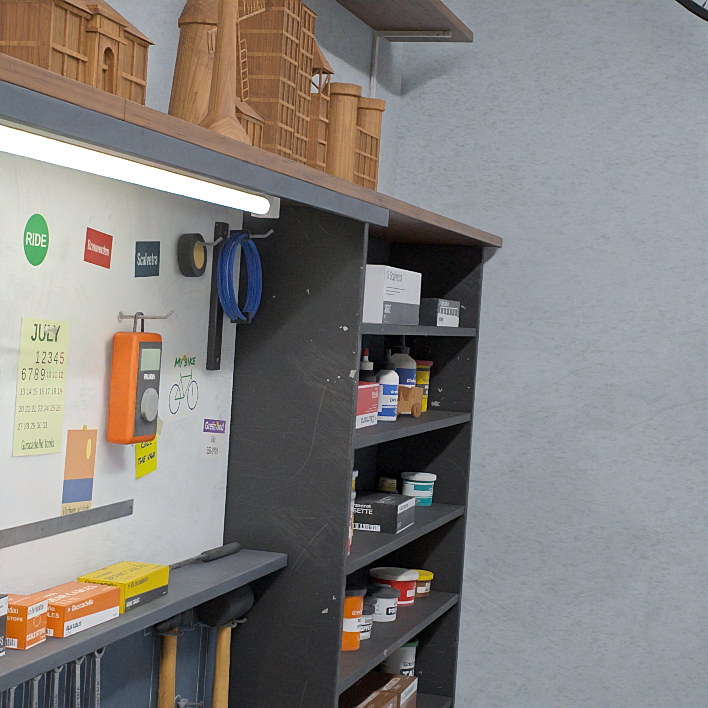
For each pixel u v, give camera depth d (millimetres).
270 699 2189
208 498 2136
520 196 2973
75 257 1690
